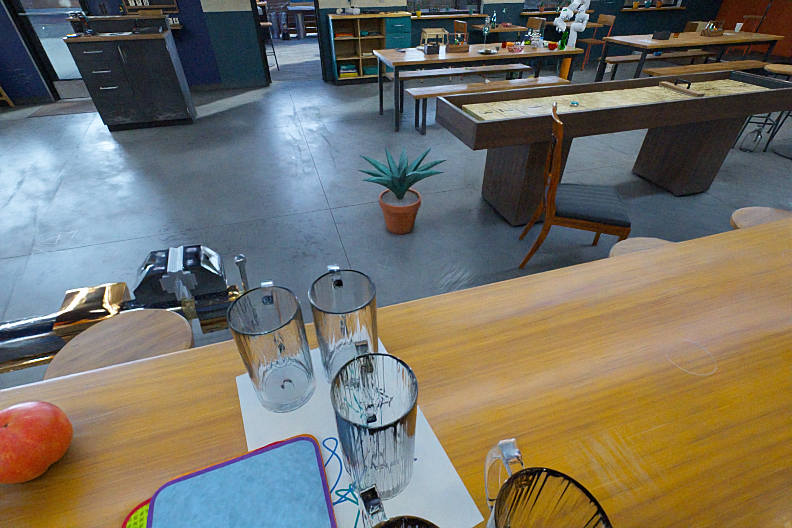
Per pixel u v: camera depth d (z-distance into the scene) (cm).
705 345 57.9
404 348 57.7
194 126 472.3
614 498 41.2
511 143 233.7
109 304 158.7
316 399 50.9
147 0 525.3
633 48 504.8
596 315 63.0
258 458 43.9
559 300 65.9
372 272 242.8
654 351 57.0
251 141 429.8
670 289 68.0
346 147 413.8
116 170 369.1
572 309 64.1
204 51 581.0
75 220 295.4
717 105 265.6
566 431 47.2
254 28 582.9
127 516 39.9
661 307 64.4
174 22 544.8
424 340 58.9
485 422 48.2
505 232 278.8
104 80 423.2
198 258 164.6
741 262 74.1
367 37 603.0
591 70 719.0
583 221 213.6
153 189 336.6
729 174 354.9
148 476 43.3
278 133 450.4
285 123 479.7
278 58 832.9
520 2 674.9
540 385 52.5
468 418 48.7
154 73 432.9
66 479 43.1
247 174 360.3
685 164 308.0
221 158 391.4
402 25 600.6
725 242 79.5
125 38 406.3
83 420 48.7
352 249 262.8
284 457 44.0
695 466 43.8
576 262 249.9
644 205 309.4
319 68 745.9
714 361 55.5
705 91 289.3
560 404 50.2
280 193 329.3
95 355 95.9
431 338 59.3
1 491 42.1
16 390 52.3
